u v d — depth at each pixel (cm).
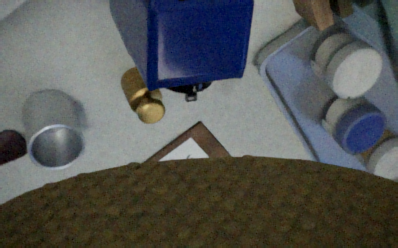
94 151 47.1
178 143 49.7
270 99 51.2
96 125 45.5
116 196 9.9
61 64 40.7
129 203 9.5
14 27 37.4
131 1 31.5
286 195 9.7
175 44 29.6
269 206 9.3
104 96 44.0
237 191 9.8
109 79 43.2
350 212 8.9
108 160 48.3
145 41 29.7
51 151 41.6
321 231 8.2
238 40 31.1
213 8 29.1
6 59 38.7
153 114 40.4
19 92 40.8
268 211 9.0
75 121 39.7
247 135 53.0
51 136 43.2
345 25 48.5
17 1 31.3
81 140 39.5
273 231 8.5
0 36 37.4
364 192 9.4
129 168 11.1
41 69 40.3
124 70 43.2
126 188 10.2
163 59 30.0
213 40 30.4
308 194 9.6
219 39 30.5
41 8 37.4
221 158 11.5
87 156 47.1
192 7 28.6
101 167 48.5
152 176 10.7
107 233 8.5
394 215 8.6
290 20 46.4
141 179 10.6
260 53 46.4
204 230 8.5
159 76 30.6
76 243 8.3
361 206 8.9
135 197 9.9
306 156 58.5
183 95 47.0
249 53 46.9
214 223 8.8
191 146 50.4
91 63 41.7
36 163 39.1
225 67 32.0
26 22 37.6
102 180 10.7
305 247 8.0
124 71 43.3
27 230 8.7
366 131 52.0
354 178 10.1
